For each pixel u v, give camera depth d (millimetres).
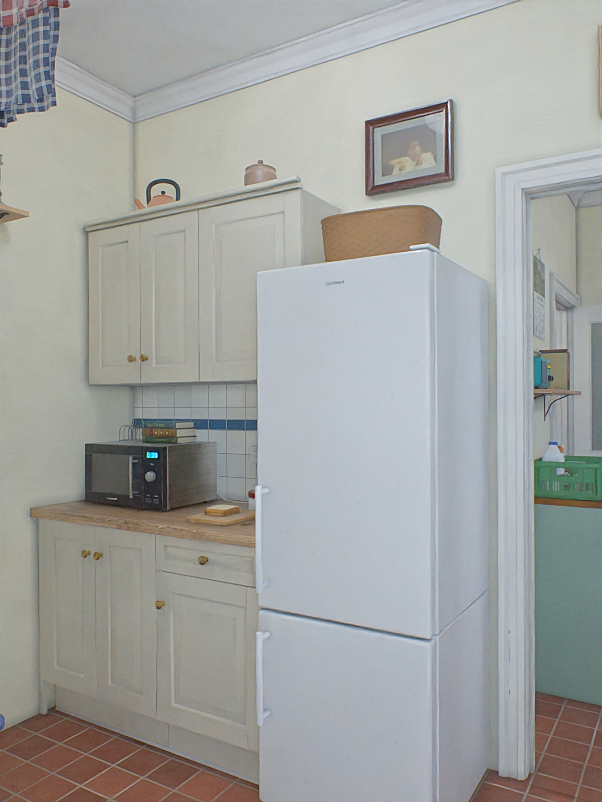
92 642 2645
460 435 2066
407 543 1857
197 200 2649
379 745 1903
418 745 1840
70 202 2988
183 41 2735
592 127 2198
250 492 2693
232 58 2874
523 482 2313
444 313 1940
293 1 2466
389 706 1887
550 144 2269
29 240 2801
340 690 1971
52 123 2905
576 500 2925
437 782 1878
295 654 2055
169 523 2419
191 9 2512
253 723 2224
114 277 2948
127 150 3292
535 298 3528
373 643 1913
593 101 2196
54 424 2907
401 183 2529
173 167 3188
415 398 1845
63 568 2740
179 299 2746
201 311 2679
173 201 2961
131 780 2319
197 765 2415
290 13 2542
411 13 2497
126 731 2636
